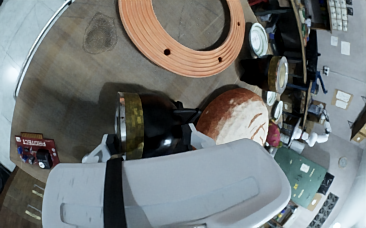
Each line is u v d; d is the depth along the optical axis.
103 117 0.162
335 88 1.223
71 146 0.142
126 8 0.112
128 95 0.123
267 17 0.990
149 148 0.118
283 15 1.155
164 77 0.194
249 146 0.101
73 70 0.119
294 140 2.578
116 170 0.075
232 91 0.249
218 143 0.210
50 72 0.099
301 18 0.658
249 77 0.277
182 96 0.222
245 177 0.077
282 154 2.539
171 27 0.171
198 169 0.084
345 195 0.854
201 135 0.126
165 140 0.126
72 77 0.121
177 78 0.206
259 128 0.226
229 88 0.280
